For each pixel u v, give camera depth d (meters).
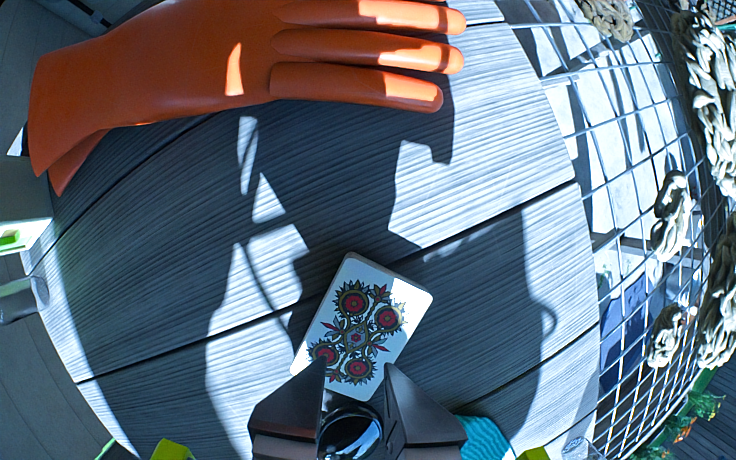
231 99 0.117
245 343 0.165
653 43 1.022
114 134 0.138
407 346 0.174
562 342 0.187
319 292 0.166
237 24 0.101
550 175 0.169
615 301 1.176
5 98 0.220
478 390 0.185
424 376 0.178
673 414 0.965
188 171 0.149
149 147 0.144
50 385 0.276
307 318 0.166
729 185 0.138
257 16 0.104
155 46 0.090
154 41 0.090
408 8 0.120
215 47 0.101
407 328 0.155
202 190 0.151
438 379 0.180
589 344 0.192
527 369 0.187
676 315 0.172
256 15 0.103
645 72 1.041
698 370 0.260
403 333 0.156
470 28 0.152
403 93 0.132
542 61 0.988
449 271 0.170
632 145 1.083
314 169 0.156
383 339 0.155
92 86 0.092
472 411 0.187
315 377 0.114
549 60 0.990
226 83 0.111
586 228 0.177
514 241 0.172
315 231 0.160
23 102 0.302
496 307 0.176
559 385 0.194
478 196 0.166
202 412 0.169
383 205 0.162
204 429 0.172
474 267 0.171
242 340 0.165
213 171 0.151
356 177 0.159
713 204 0.239
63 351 0.151
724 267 0.157
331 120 0.153
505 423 0.194
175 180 0.149
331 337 0.152
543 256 0.175
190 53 0.098
